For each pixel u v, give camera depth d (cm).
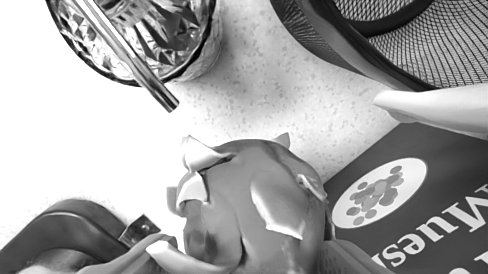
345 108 25.8
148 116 26.0
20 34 23.0
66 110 25.7
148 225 31.2
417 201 18.5
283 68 24.2
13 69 24.2
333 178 28.4
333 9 8.9
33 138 26.9
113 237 28.5
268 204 8.5
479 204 15.2
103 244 28.5
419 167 20.5
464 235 14.7
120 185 29.2
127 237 29.8
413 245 16.5
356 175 25.8
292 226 8.0
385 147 25.4
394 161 23.1
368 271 6.6
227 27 22.8
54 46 23.4
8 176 28.7
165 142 27.2
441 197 17.3
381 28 22.7
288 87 24.9
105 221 28.9
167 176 28.8
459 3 22.2
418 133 23.3
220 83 24.8
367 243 19.2
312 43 15.5
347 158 28.0
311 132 26.8
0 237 32.2
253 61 24.0
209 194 10.4
